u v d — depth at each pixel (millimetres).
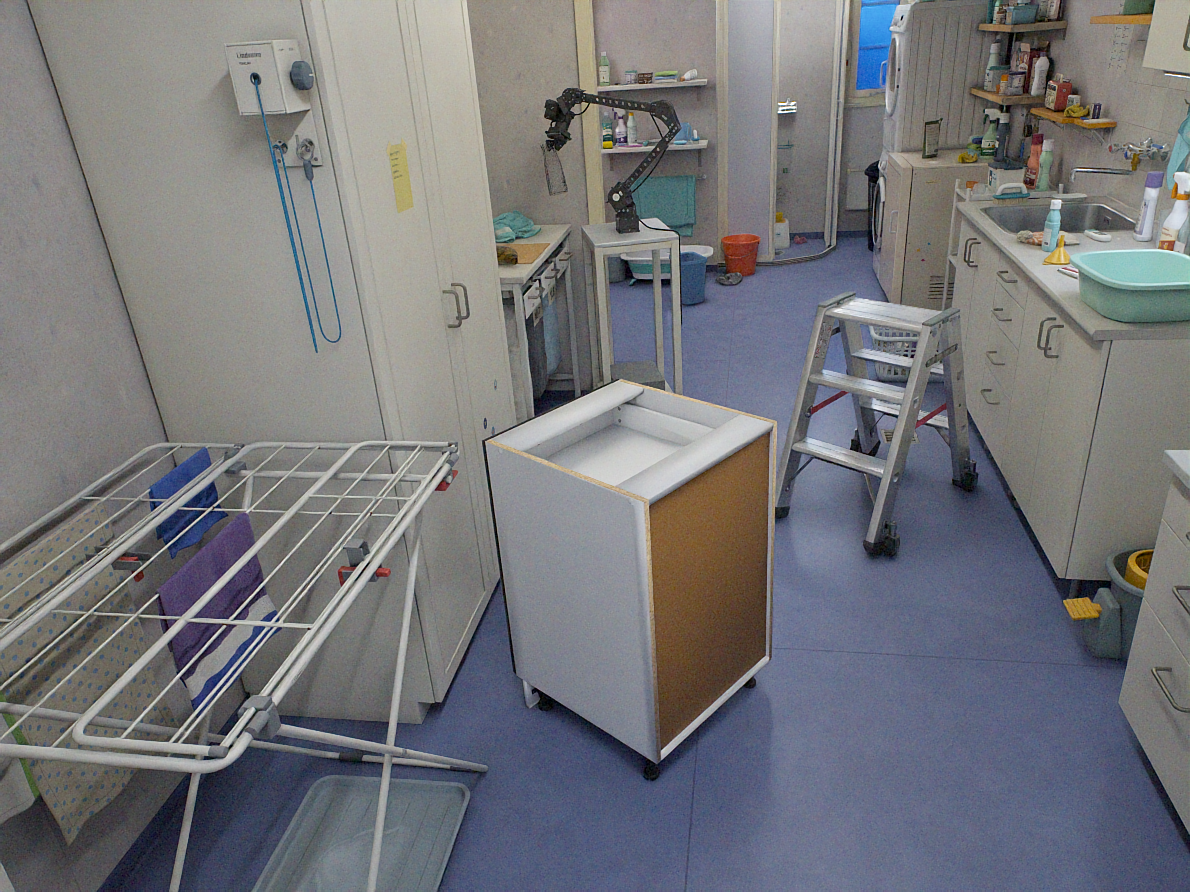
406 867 2012
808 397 3186
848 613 2748
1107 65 3850
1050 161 4252
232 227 1874
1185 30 2460
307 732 1342
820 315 3113
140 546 2066
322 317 1932
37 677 1644
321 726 2450
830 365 4692
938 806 2071
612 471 2208
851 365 3357
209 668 1588
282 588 2294
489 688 2542
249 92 1644
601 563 1979
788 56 6790
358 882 1982
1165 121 3280
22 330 1735
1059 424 2646
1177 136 3062
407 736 2391
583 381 4430
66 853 1868
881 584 2875
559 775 2229
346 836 2102
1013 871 1909
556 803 2149
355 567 1525
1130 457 2447
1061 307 2556
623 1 5912
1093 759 2171
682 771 2214
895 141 5445
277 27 1680
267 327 1965
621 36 6006
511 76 3851
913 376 2879
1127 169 3597
